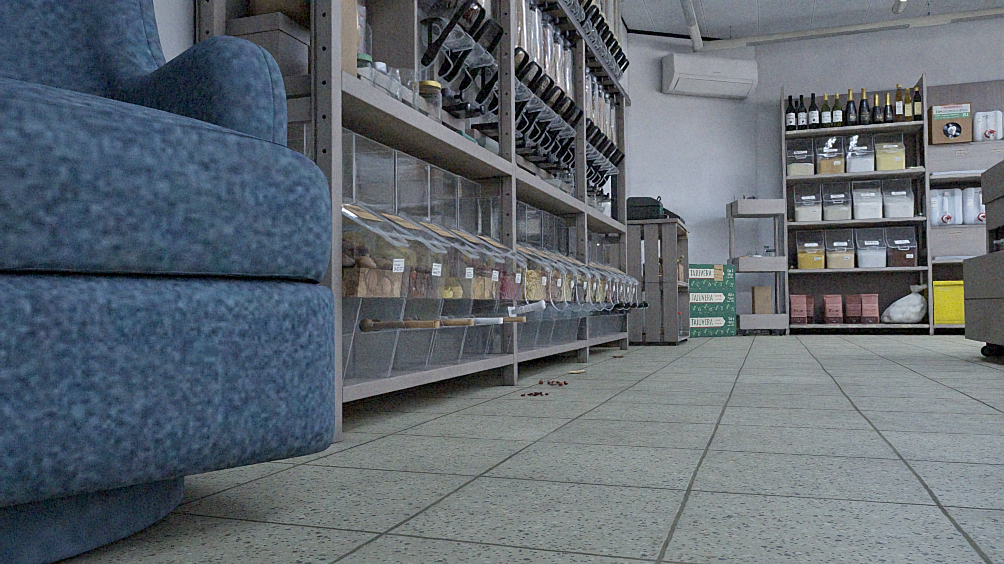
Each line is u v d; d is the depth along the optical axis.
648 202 4.798
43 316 0.672
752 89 6.587
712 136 6.643
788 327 6.236
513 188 2.438
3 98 0.660
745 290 6.685
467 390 2.294
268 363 0.830
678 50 6.577
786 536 0.820
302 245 0.862
